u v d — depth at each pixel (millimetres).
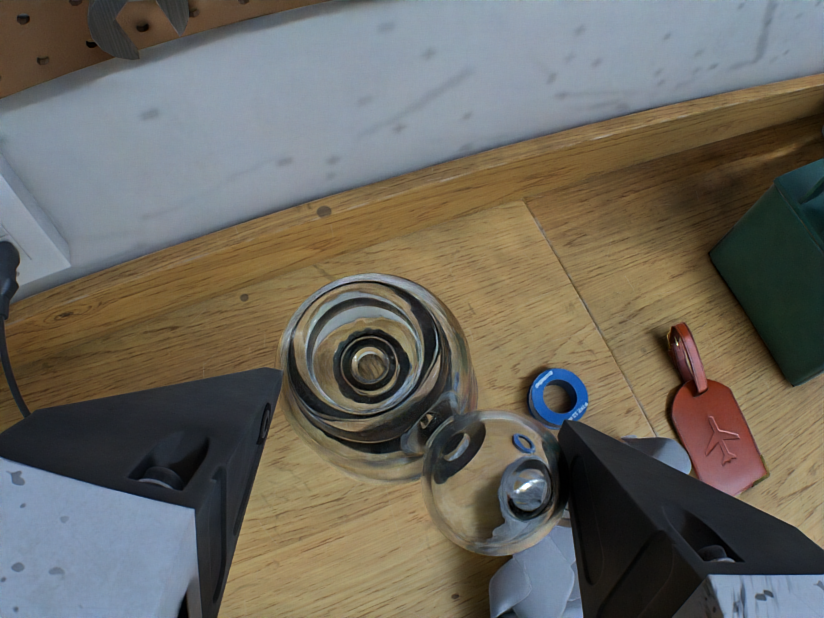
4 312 306
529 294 517
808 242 424
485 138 485
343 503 427
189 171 375
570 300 518
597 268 535
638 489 97
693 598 69
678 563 75
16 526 54
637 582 86
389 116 412
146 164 352
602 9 391
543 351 494
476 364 484
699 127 575
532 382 482
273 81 339
